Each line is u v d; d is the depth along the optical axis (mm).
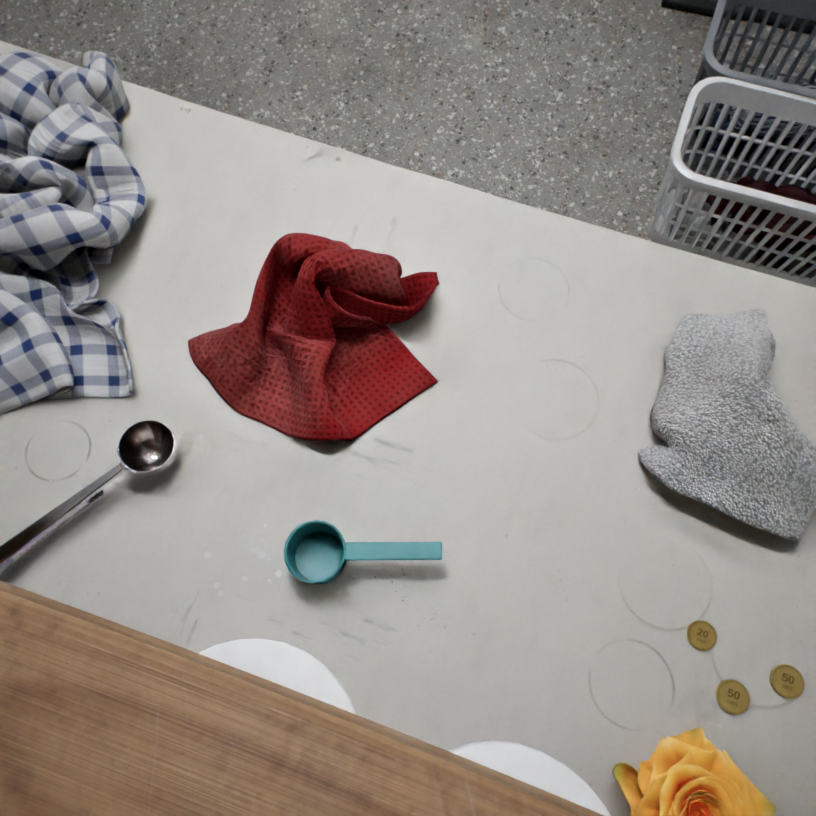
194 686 107
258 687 109
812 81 1710
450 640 587
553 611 593
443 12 1941
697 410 598
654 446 629
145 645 110
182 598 599
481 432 641
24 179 659
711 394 598
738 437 578
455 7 1945
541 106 1847
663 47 1898
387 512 619
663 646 585
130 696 107
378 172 726
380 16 1938
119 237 668
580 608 594
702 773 513
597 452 635
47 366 635
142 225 708
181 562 608
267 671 482
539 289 684
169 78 1879
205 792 103
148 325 675
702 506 619
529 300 681
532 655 583
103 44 1912
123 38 1918
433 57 1896
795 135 1548
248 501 623
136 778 104
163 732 106
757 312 634
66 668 108
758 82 1495
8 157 672
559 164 1793
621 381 655
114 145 684
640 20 1926
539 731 566
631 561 605
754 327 614
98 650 109
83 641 110
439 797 103
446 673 579
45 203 657
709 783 509
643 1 1945
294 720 106
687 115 1470
